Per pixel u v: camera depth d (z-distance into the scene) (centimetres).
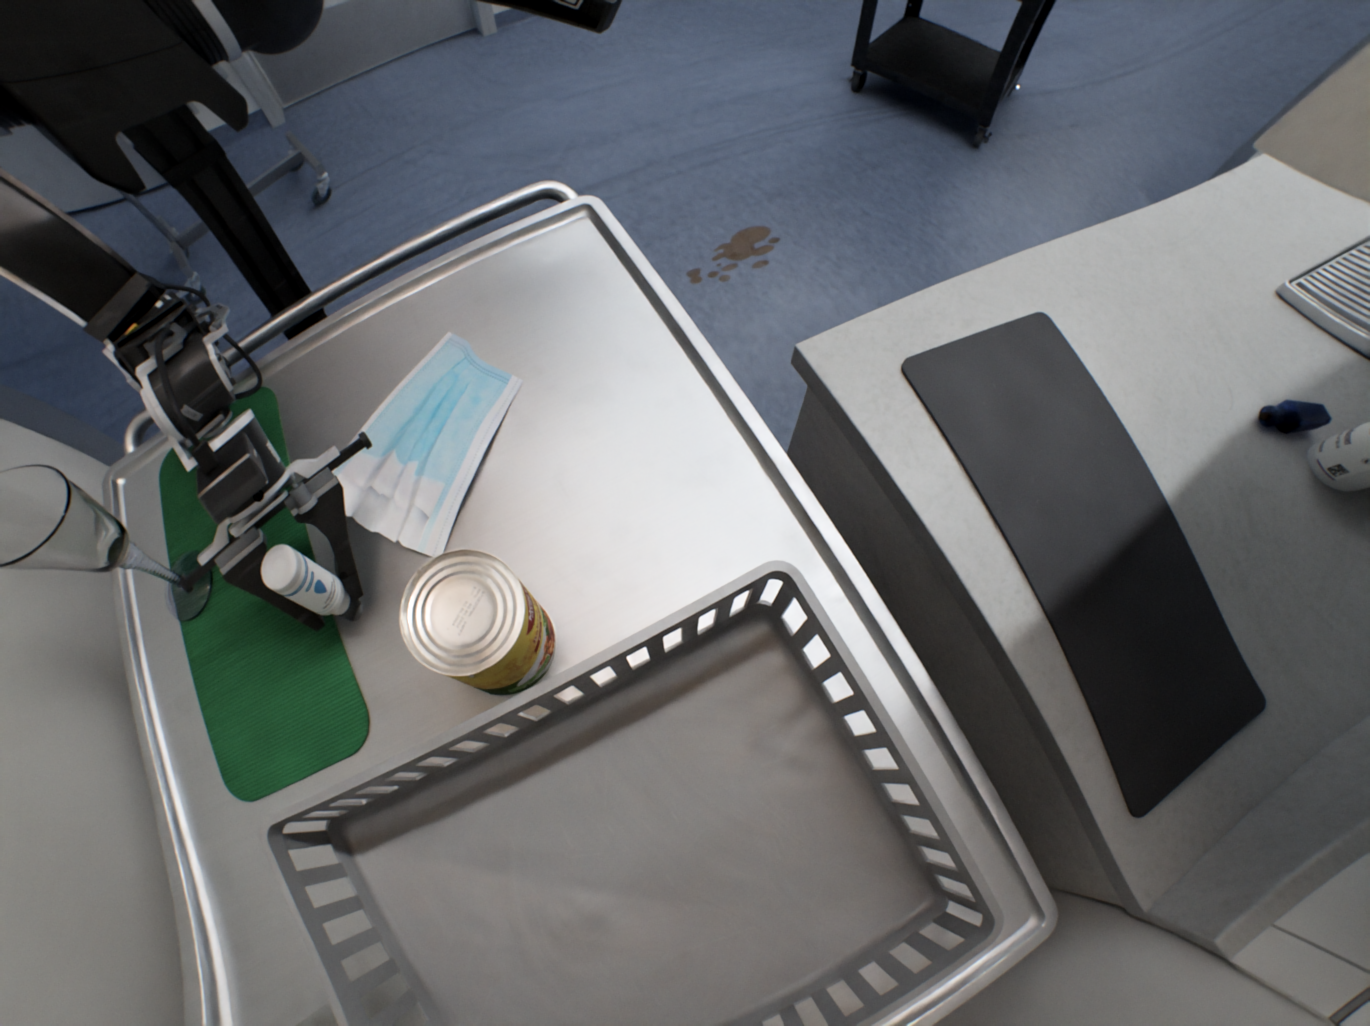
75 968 35.5
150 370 30.5
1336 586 49.5
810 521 47.8
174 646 44.2
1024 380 56.5
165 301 40.2
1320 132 15.2
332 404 52.3
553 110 204.4
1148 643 47.4
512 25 234.6
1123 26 252.9
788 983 36.4
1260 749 43.8
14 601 41.7
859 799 41.2
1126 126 219.6
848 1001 35.9
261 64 200.2
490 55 224.7
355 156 200.3
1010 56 157.0
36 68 37.1
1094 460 53.6
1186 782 43.1
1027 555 50.4
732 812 41.0
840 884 39.1
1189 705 45.1
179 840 37.8
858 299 171.2
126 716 46.4
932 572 55.2
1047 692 46.7
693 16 235.7
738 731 43.0
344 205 189.3
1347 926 32.8
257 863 38.2
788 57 220.8
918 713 43.5
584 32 230.0
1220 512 52.4
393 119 208.5
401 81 220.7
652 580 47.0
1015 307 60.3
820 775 41.9
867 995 29.9
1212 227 68.7
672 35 227.3
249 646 44.3
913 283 174.1
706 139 196.4
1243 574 50.0
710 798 41.4
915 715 43.5
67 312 40.1
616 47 223.1
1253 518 52.2
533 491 49.4
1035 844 56.0
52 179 187.1
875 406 55.6
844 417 56.0
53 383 165.9
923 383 56.0
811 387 59.0
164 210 197.2
